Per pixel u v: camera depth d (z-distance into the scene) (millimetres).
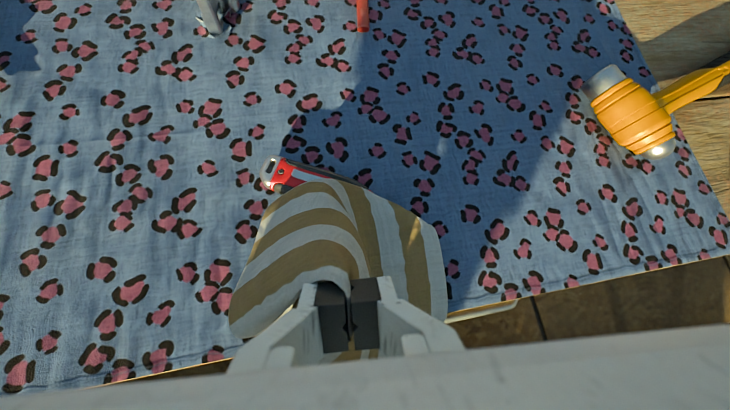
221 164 237
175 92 251
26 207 210
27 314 191
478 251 242
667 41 349
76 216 212
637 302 1151
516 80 301
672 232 270
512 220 254
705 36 361
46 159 221
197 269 212
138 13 270
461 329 1040
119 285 203
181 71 257
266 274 131
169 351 195
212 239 219
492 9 328
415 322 71
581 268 249
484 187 260
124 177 225
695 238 271
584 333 1089
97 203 217
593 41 332
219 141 242
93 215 214
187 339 198
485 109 285
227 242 220
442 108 280
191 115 246
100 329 194
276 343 67
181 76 256
